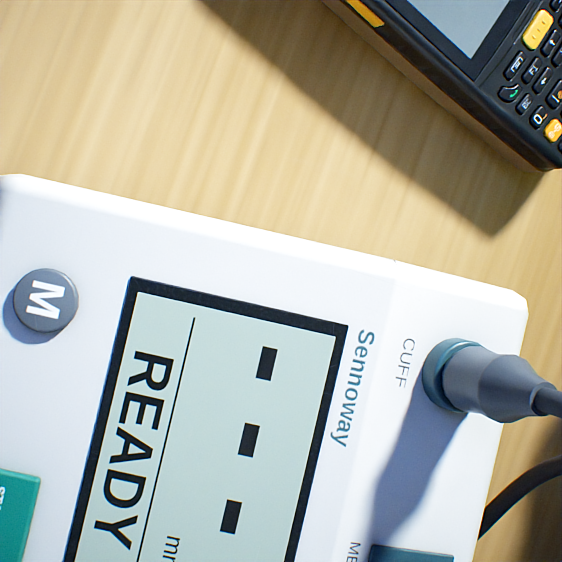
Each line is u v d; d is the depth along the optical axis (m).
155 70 0.371
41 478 0.314
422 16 0.378
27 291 0.311
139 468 0.314
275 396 0.316
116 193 0.369
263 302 0.317
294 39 0.389
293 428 0.316
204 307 0.316
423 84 0.401
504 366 0.298
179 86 0.374
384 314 0.319
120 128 0.368
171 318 0.315
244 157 0.385
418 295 0.322
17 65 0.353
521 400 0.290
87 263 0.315
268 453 0.316
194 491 0.315
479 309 0.331
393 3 0.373
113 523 0.314
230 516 0.315
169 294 0.315
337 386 0.318
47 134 0.358
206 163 0.380
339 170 0.400
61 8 0.357
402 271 0.321
